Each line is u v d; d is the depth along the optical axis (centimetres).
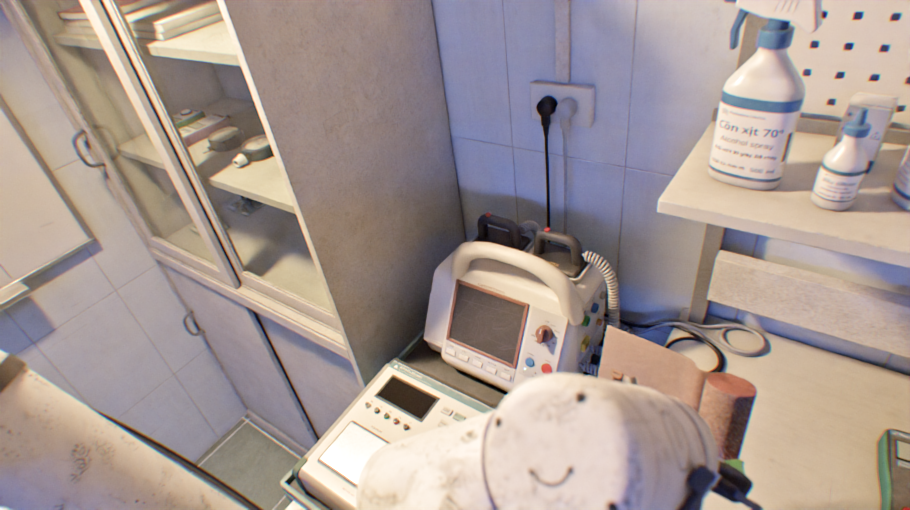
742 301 94.9
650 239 108.3
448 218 131.8
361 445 94.5
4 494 47.4
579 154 106.6
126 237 162.3
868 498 77.3
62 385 158.6
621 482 27.0
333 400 151.5
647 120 94.3
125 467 54.3
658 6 82.6
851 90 71.3
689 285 109.2
